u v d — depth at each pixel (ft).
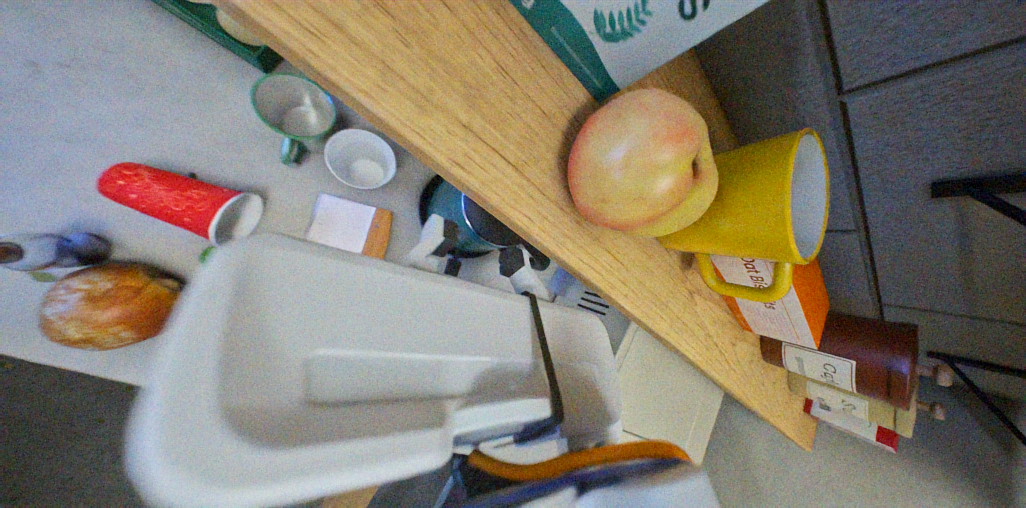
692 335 0.868
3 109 0.900
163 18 1.079
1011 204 0.662
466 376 0.356
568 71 0.552
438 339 0.347
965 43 0.543
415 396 0.301
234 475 0.172
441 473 4.647
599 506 0.283
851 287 1.355
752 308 0.907
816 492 1.797
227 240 1.163
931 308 1.205
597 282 0.627
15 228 0.924
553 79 0.534
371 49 0.371
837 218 1.056
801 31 0.655
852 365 0.941
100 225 1.023
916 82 0.628
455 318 0.381
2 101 0.898
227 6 0.315
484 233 1.139
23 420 2.468
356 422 0.240
